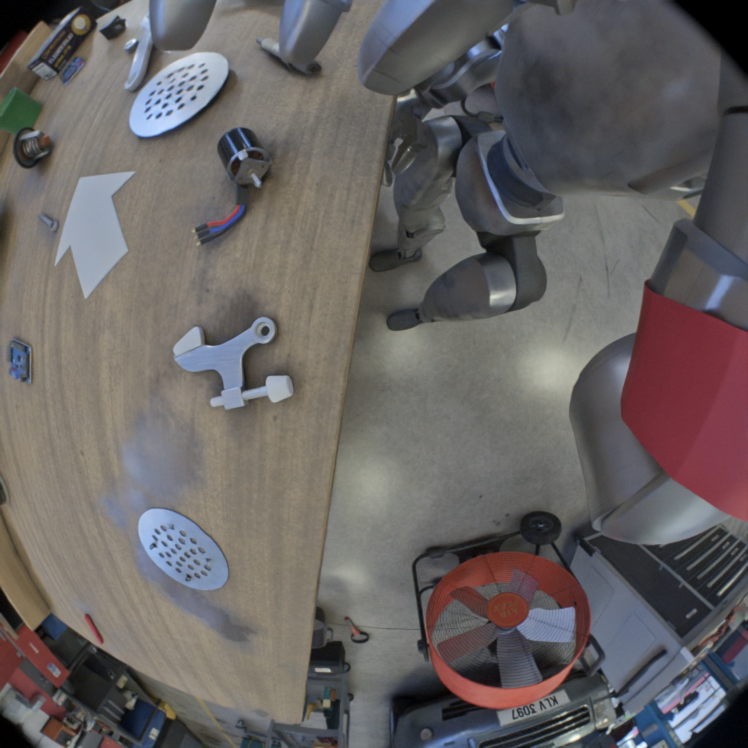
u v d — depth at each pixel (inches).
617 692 15.98
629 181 3.81
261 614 8.69
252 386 7.15
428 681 56.72
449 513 45.09
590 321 39.38
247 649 9.28
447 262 38.42
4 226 5.88
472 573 38.70
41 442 7.67
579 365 40.67
